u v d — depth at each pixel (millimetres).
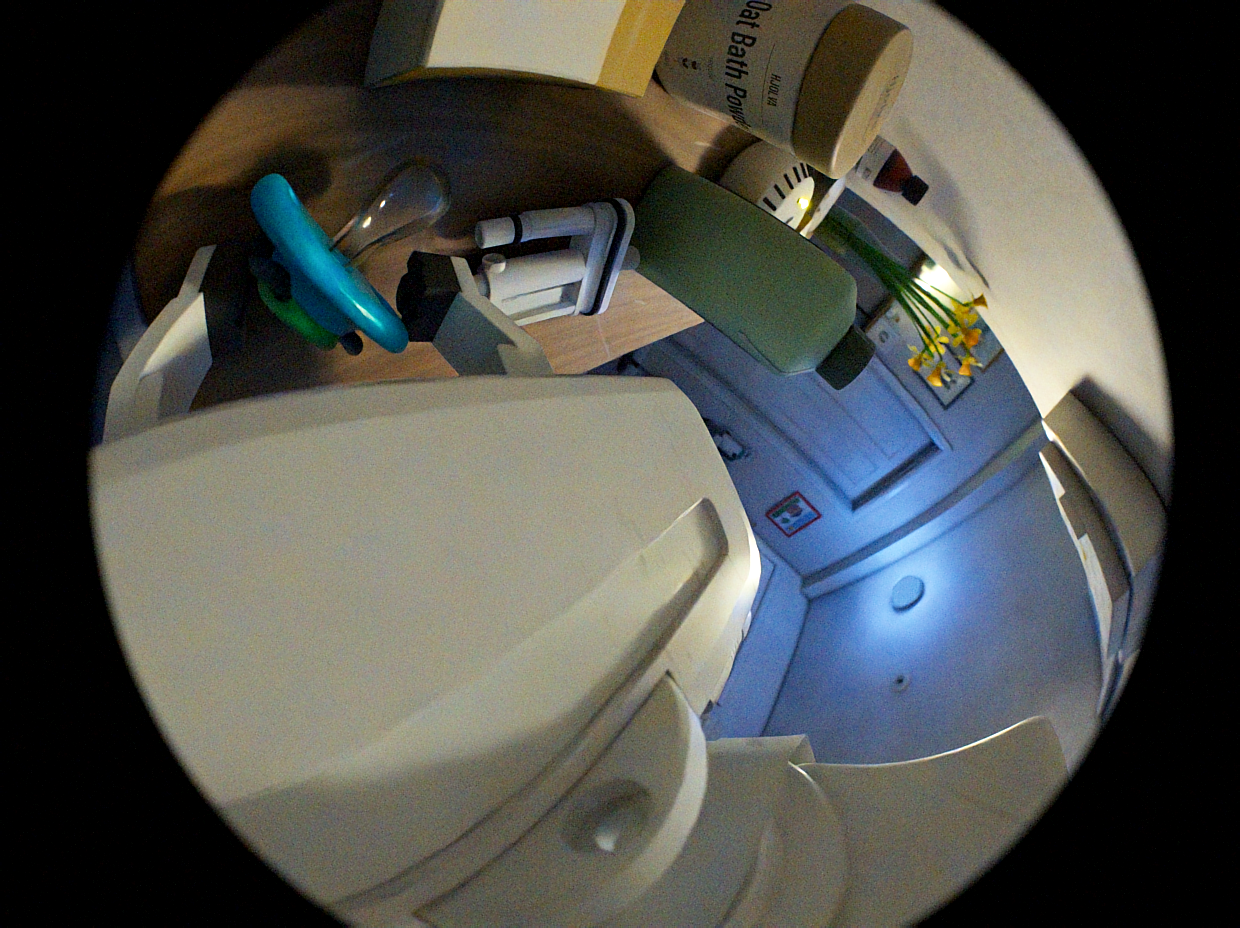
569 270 111
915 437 1490
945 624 982
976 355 998
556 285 121
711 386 2110
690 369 2137
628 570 55
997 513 1021
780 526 2323
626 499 59
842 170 74
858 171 168
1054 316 122
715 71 51
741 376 2046
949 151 102
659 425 82
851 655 1459
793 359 124
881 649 1282
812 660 1730
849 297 105
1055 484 199
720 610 65
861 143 63
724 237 117
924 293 363
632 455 67
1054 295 100
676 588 62
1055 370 187
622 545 53
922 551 1499
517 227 82
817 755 1042
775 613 2119
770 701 1674
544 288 118
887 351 1298
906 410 1466
